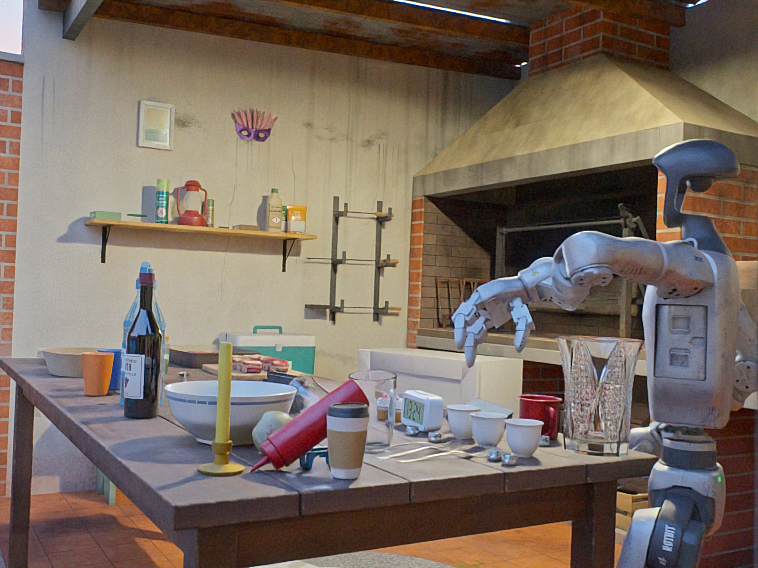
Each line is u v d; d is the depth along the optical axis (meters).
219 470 1.192
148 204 4.229
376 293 4.926
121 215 4.160
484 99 5.336
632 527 1.273
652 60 4.253
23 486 2.864
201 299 4.377
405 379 3.864
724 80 4.044
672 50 4.329
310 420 1.234
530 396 1.672
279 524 1.171
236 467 1.213
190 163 4.340
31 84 3.939
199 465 1.256
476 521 1.351
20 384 2.381
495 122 4.560
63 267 4.020
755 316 2.669
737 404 1.502
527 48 5.026
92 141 4.085
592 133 3.743
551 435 1.578
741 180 3.471
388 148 4.966
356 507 1.156
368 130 4.893
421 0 4.116
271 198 4.432
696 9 4.205
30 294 3.944
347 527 1.228
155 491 1.096
